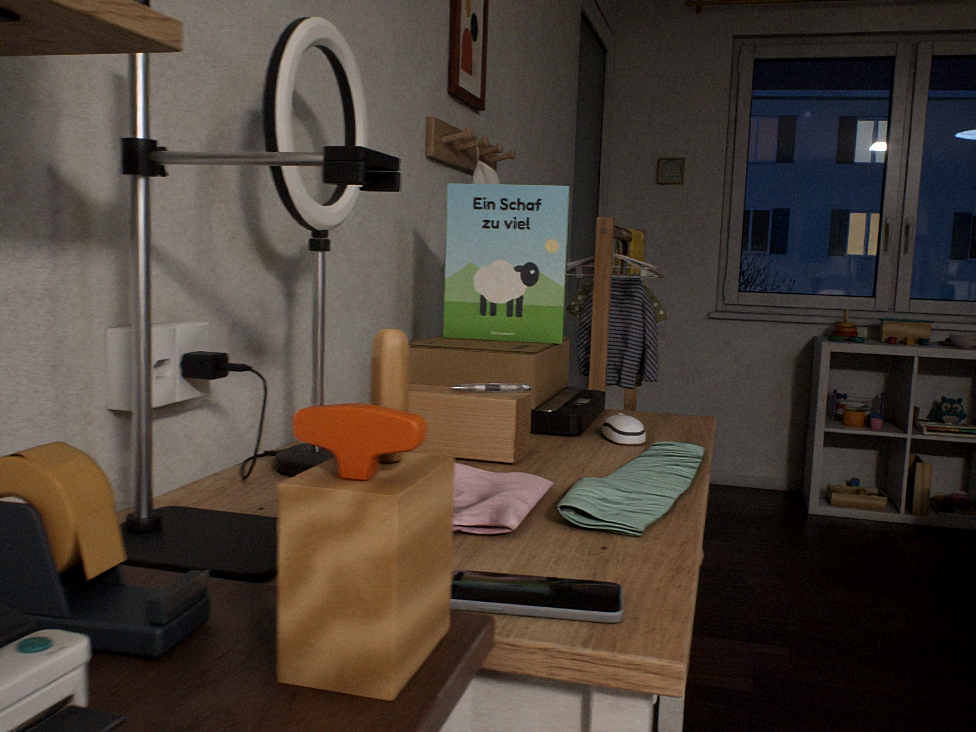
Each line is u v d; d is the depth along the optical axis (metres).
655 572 0.840
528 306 1.616
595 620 0.718
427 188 1.915
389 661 0.538
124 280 0.983
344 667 0.546
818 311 4.407
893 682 2.431
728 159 4.438
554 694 0.721
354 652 0.543
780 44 4.324
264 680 0.561
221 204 1.158
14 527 0.588
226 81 1.150
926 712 2.272
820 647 2.638
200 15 1.087
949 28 4.079
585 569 0.842
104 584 0.649
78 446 0.930
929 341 4.044
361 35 1.540
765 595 3.038
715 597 3.003
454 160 2.023
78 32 0.604
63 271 0.893
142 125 0.834
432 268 1.980
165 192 1.043
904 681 2.439
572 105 3.452
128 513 0.965
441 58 1.948
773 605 2.951
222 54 1.138
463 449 1.266
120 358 0.956
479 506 0.968
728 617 2.837
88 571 0.595
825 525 3.888
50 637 0.466
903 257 4.266
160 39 0.629
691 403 4.543
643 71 4.433
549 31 2.973
